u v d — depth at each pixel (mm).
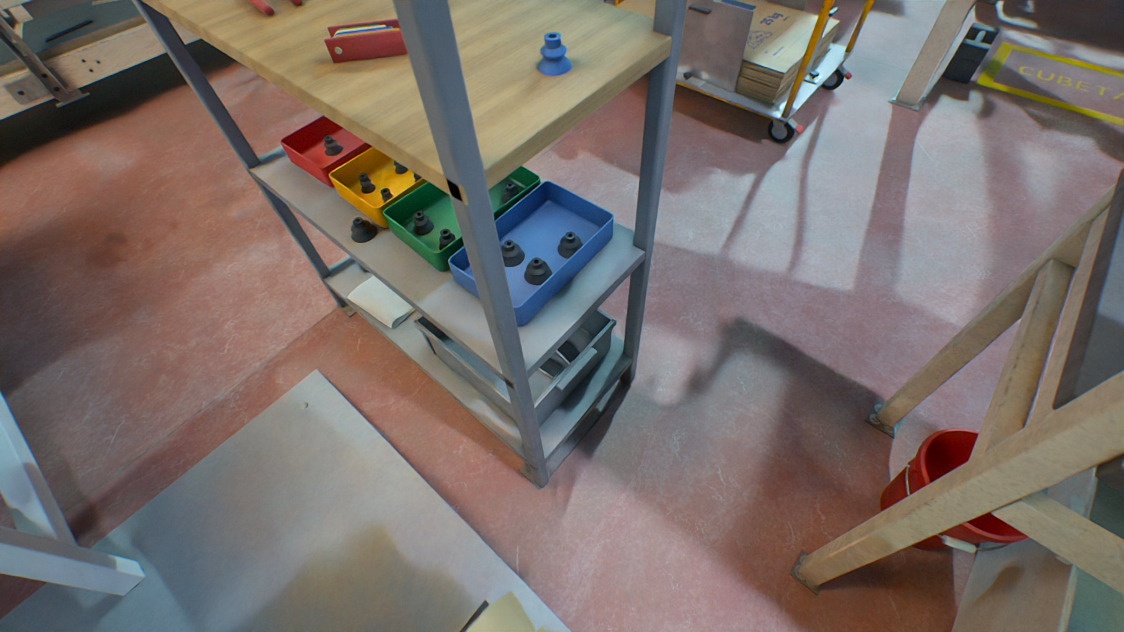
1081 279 609
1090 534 504
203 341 1453
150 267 1644
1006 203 1656
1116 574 502
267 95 2277
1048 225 1589
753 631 974
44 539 891
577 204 931
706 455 1188
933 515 631
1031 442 481
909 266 1511
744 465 1169
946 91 2066
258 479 1180
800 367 1319
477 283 578
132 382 1379
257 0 684
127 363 1418
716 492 1135
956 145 1851
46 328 1507
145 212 1815
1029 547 890
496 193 1006
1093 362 478
